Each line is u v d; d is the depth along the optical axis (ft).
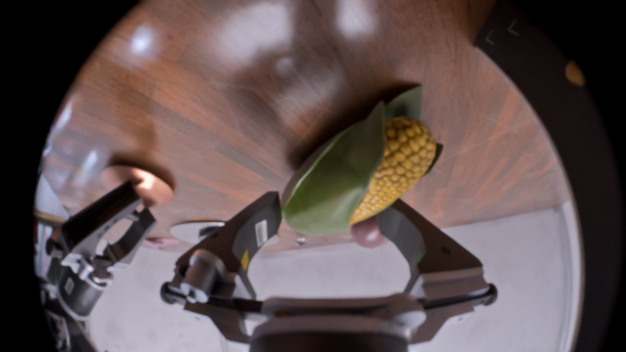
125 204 0.285
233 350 2.392
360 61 0.195
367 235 0.783
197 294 0.173
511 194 0.680
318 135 0.376
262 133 0.346
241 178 0.518
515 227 1.147
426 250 0.262
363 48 0.171
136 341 1.107
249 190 0.605
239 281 0.230
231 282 0.218
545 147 0.259
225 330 0.177
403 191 0.301
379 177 0.271
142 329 1.274
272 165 0.475
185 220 0.825
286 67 0.199
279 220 0.442
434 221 1.212
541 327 0.750
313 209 0.375
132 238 0.425
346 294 1.791
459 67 0.166
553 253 0.851
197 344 2.034
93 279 0.192
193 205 0.655
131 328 1.113
